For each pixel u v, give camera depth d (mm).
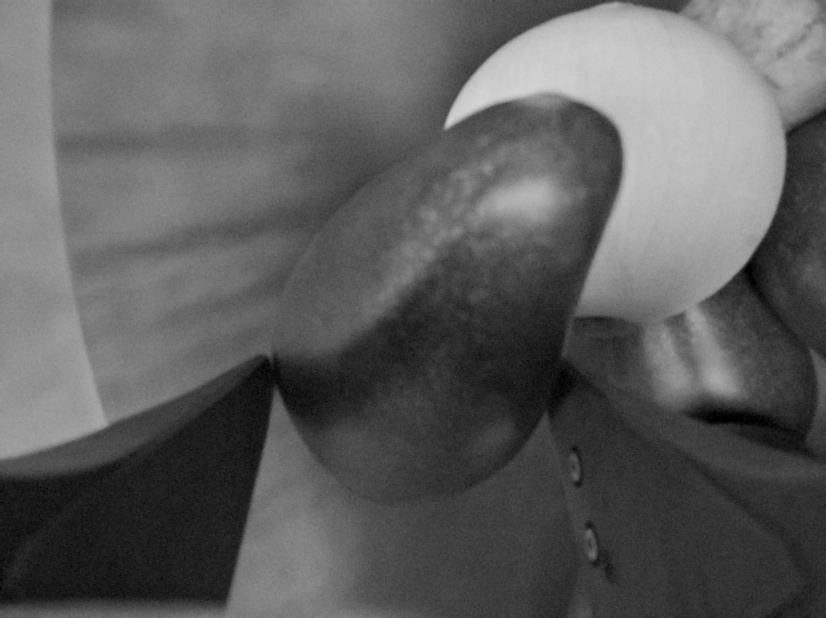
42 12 94
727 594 71
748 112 128
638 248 131
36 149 108
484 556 207
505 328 95
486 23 161
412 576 192
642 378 211
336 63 138
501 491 219
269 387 148
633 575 99
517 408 113
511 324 94
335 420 121
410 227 94
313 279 120
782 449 169
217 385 117
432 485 130
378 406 113
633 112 124
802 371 201
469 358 99
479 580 203
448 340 98
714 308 197
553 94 84
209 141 129
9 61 97
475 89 147
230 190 140
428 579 195
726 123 125
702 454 80
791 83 163
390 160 171
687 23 135
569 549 221
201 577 107
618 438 103
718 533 73
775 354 198
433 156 93
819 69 158
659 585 90
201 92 121
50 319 125
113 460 77
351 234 110
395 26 142
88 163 115
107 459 77
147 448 86
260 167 142
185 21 109
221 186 138
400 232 95
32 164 109
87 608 71
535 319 95
